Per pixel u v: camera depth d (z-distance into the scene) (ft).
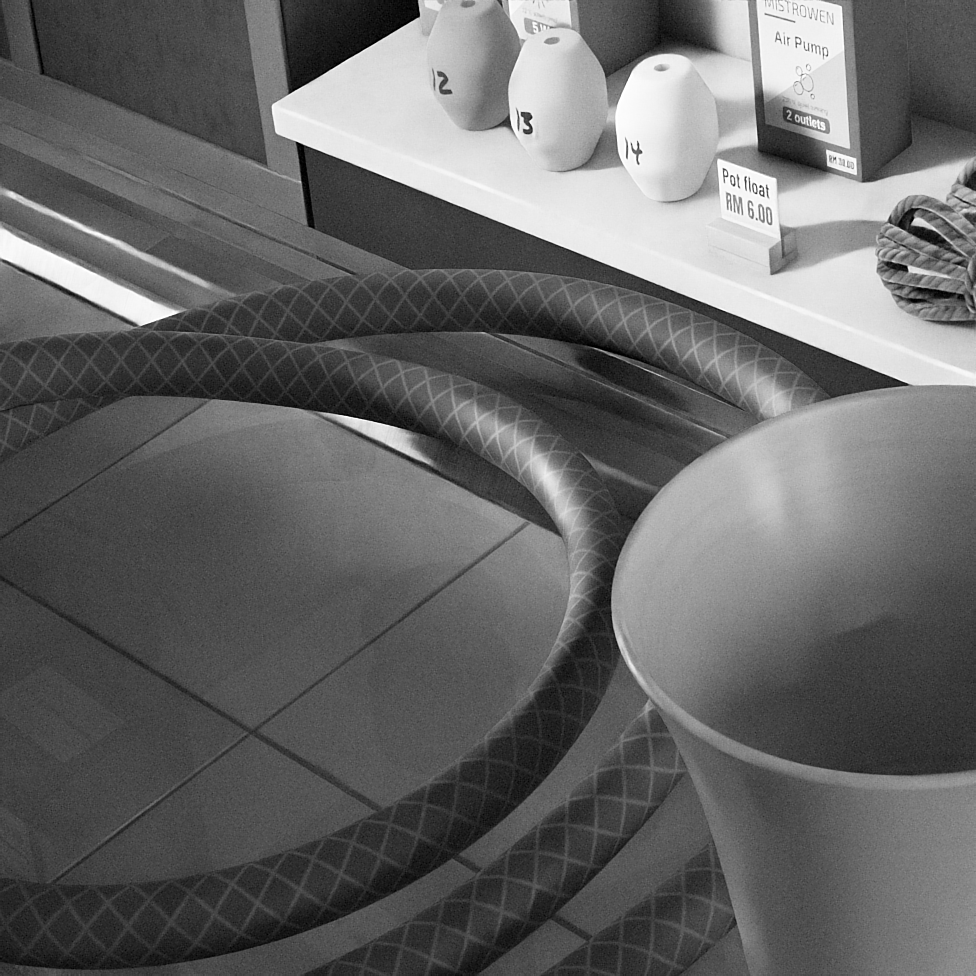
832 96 7.685
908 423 1.668
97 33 9.668
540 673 2.082
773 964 1.559
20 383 2.460
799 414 1.665
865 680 1.692
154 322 2.565
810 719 1.685
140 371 2.480
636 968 1.834
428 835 1.969
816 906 1.493
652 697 1.476
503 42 8.179
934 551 1.674
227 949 1.943
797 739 1.682
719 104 8.217
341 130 8.432
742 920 1.578
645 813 1.948
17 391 2.461
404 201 8.490
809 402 2.309
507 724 2.033
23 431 2.497
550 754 2.036
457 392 2.400
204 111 9.366
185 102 9.429
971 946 1.481
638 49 8.520
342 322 2.570
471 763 2.004
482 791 1.994
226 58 9.164
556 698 2.054
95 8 9.621
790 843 1.468
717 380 2.403
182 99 9.435
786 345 7.497
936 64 7.887
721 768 1.460
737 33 8.412
